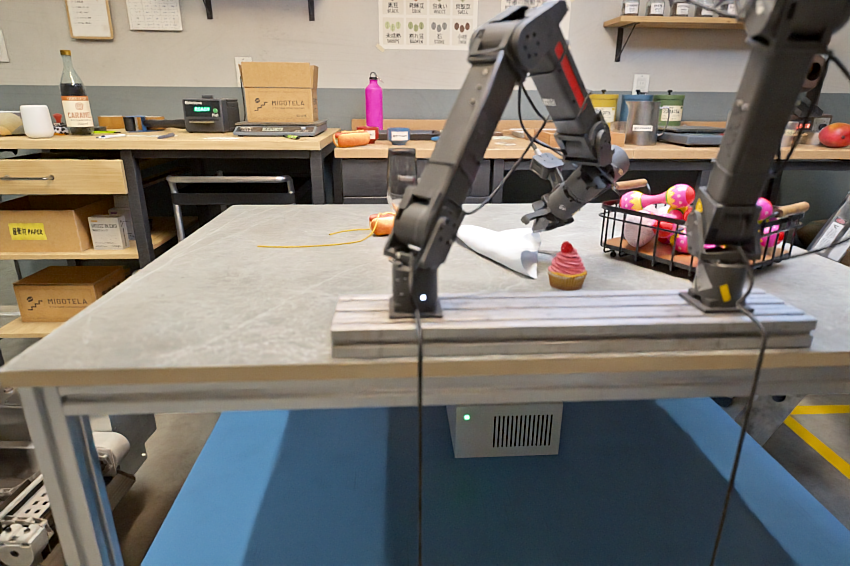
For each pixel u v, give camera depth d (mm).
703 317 706
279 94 1981
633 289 925
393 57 2346
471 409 1211
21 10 2209
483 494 1140
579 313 715
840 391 741
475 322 684
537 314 711
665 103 2293
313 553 990
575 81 804
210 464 1224
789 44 578
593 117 858
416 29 2312
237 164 2459
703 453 1278
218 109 2031
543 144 936
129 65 2298
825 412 1877
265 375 663
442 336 674
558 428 1243
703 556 992
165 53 2291
